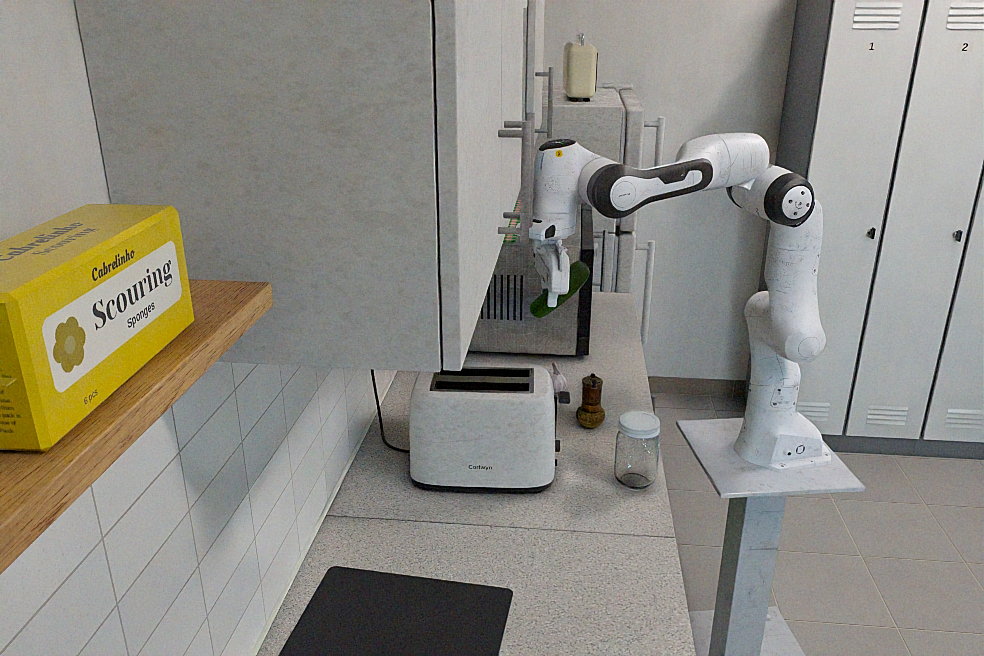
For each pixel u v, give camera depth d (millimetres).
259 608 1113
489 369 1490
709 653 2250
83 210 556
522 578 1235
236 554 1026
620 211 1480
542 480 1436
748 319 1888
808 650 2294
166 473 837
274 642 1111
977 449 3233
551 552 1293
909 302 3012
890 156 2823
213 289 679
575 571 1250
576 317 1938
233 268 740
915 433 3211
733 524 2039
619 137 2290
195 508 906
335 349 761
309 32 654
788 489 1806
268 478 1127
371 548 1301
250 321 655
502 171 1104
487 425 1391
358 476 1498
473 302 833
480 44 804
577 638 1119
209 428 934
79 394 457
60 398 440
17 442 429
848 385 3162
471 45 737
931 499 2990
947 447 3243
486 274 950
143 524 795
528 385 1436
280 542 1186
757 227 3456
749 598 2066
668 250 3534
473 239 811
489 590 1208
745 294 3574
